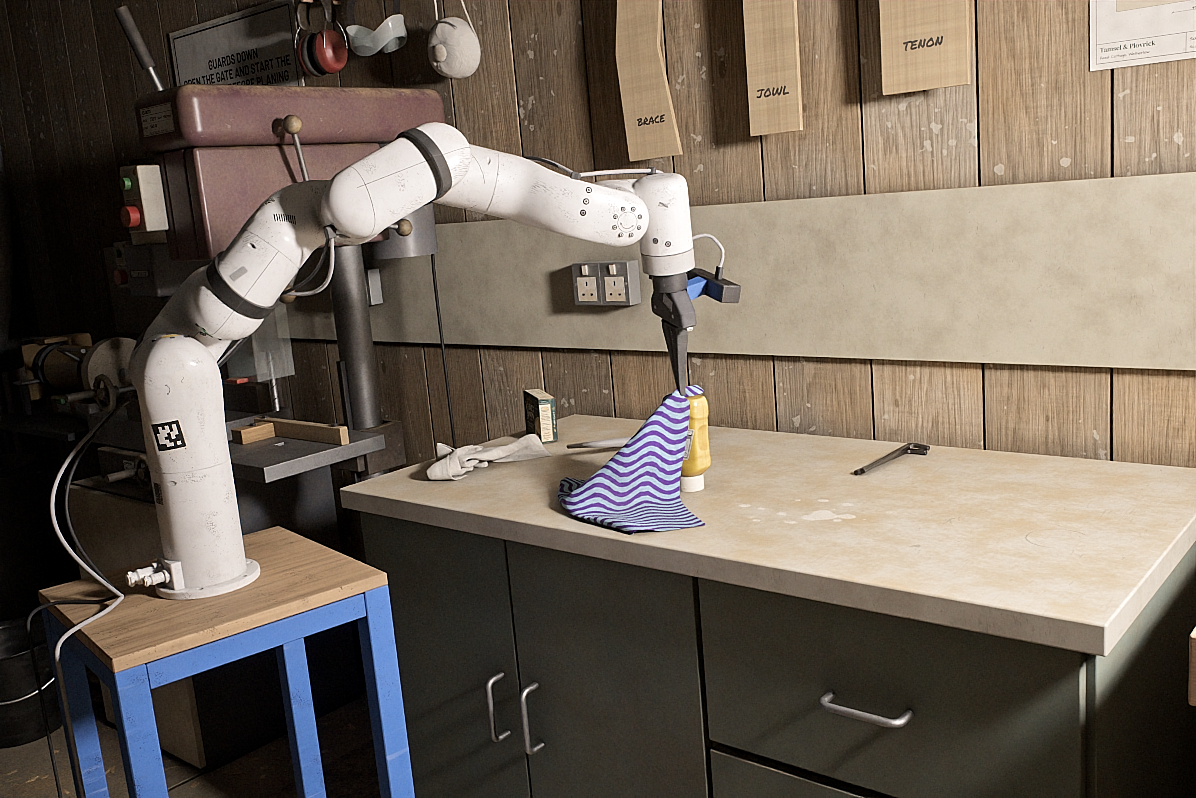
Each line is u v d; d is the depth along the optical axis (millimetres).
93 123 3483
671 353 1605
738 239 1998
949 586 1203
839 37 1818
